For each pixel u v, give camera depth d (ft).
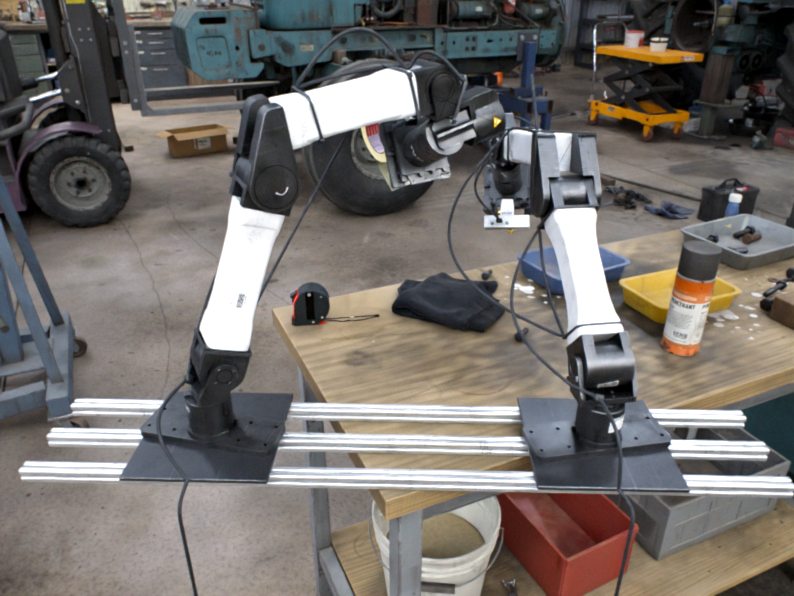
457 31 16.449
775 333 4.085
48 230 13.464
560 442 2.954
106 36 13.186
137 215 14.295
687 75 23.919
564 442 2.954
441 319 4.089
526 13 16.804
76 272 11.609
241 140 2.647
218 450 2.948
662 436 2.994
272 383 8.518
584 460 2.894
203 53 13.738
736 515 5.316
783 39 20.926
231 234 2.672
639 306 4.291
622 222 13.977
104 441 3.086
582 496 5.252
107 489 6.778
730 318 4.256
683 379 3.623
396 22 15.473
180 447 2.966
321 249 12.590
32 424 7.740
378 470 2.862
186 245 12.754
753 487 2.783
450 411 3.245
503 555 5.132
